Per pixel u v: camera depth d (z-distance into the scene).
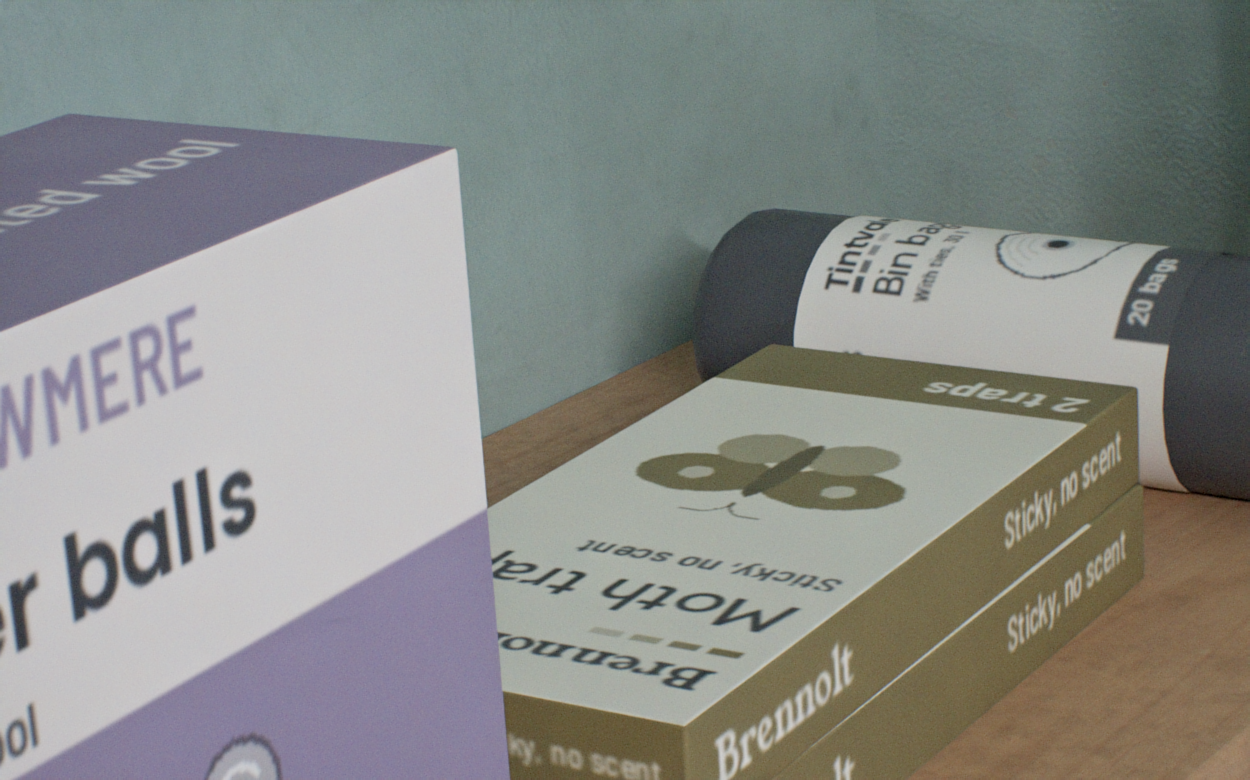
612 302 0.837
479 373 0.795
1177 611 0.654
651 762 0.515
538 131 0.801
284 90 0.722
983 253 0.732
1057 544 0.632
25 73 0.656
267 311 0.420
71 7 0.664
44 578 0.388
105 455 0.396
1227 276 0.700
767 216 0.773
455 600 0.466
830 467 0.624
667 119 0.846
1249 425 0.686
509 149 0.792
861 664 0.562
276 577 0.429
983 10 0.902
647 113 0.839
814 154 0.908
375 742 0.453
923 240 0.743
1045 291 0.716
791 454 0.633
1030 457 0.622
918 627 0.581
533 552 0.590
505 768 0.483
